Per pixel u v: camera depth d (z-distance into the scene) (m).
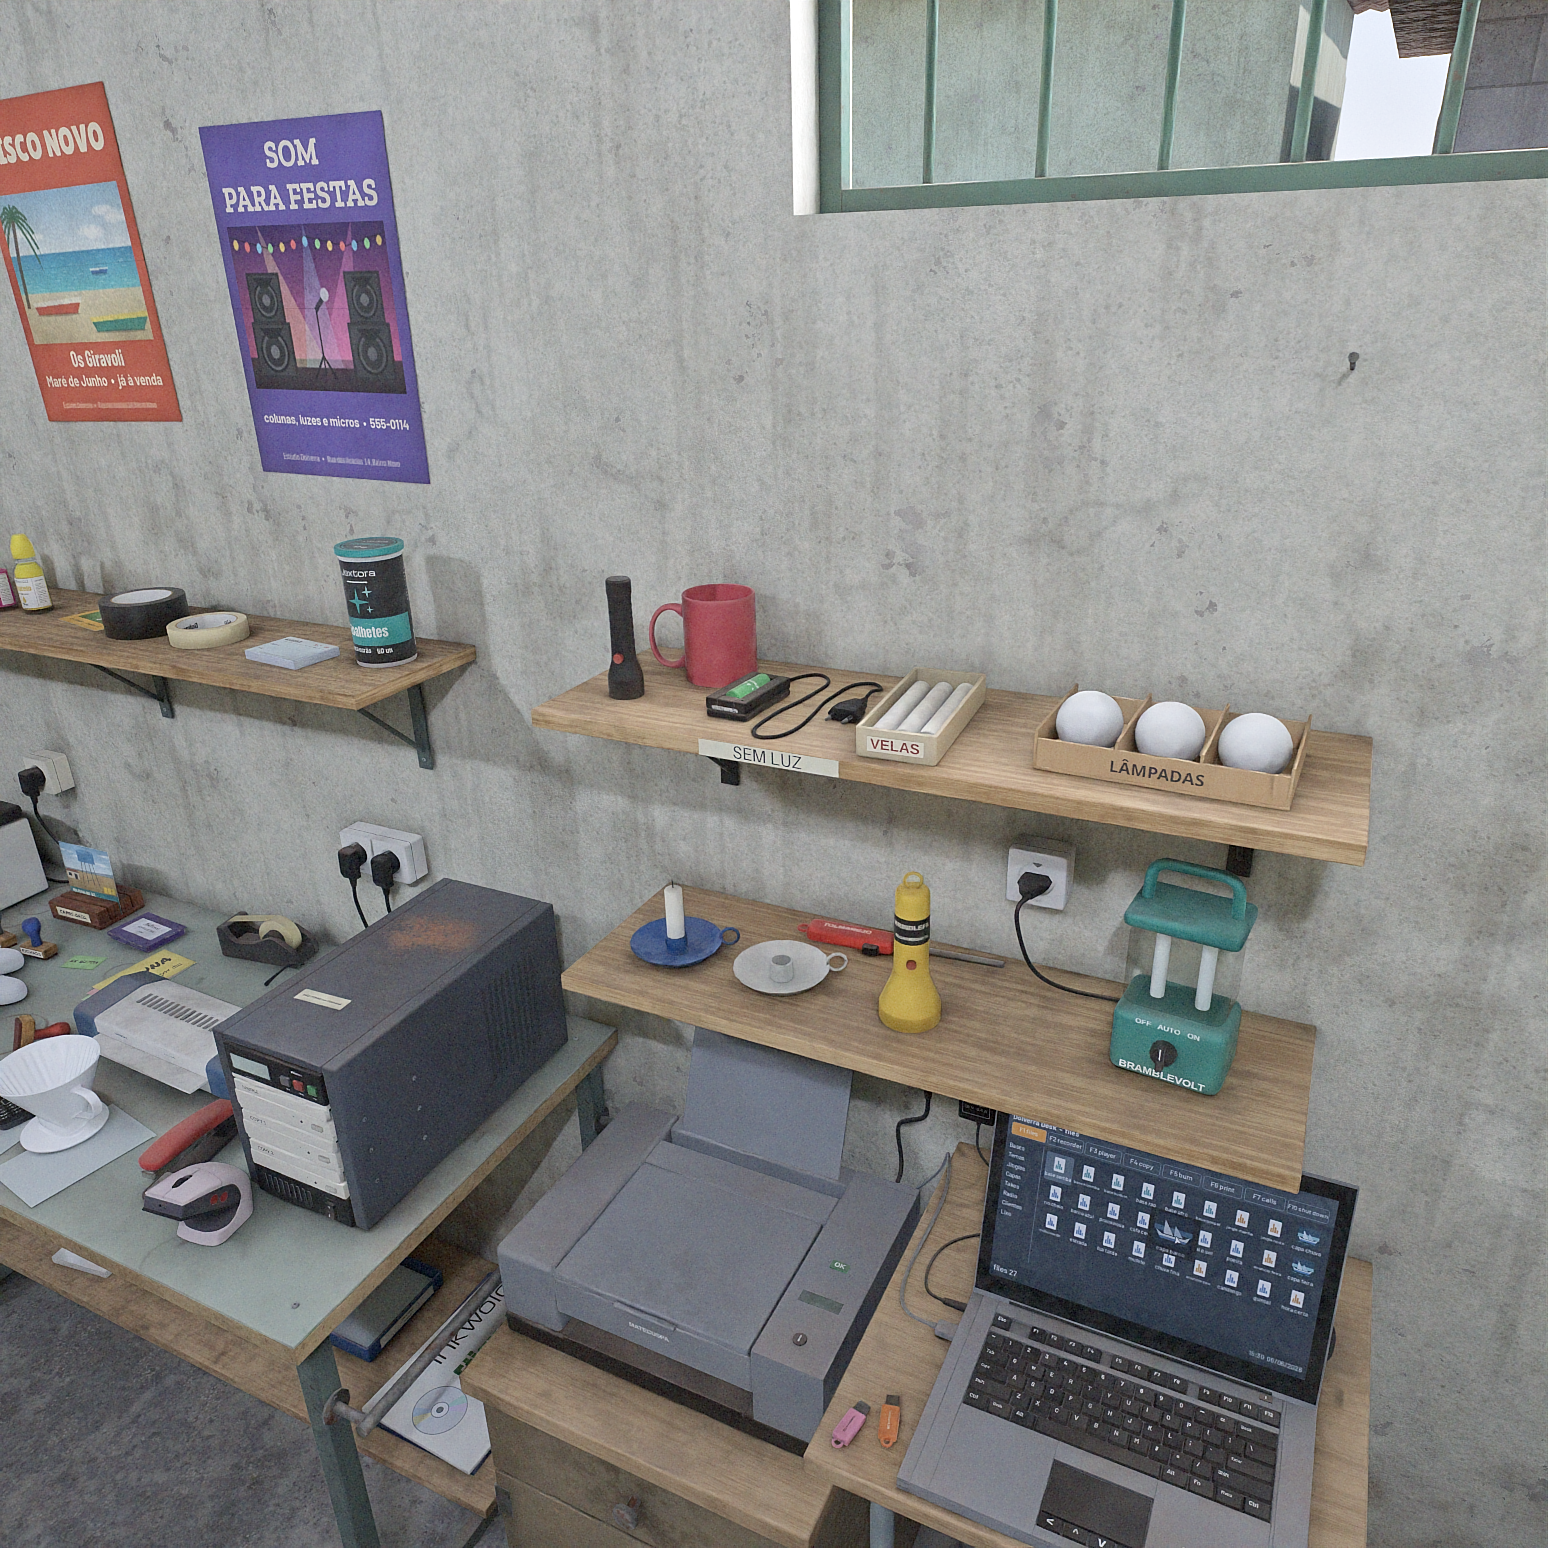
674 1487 1.265
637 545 1.388
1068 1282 1.198
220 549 1.713
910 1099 1.517
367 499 1.550
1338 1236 1.077
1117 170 5.096
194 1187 1.297
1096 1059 1.188
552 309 1.321
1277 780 0.950
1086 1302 1.193
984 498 1.182
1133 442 1.099
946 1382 1.146
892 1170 1.577
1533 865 1.081
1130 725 1.039
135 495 1.752
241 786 1.899
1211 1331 1.140
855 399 1.203
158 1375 2.032
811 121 1.164
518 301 1.337
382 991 1.383
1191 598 1.128
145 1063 1.595
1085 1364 1.161
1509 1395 1.292
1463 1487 1.363
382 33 1.288
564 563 1.445
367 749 1.731
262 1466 1.871
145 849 2.091
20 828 2.055
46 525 1.873
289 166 1.406
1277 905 1.203
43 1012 1.767
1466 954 1.137
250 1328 1.226
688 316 1.251
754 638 1.280
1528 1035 1.140
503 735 1.599
